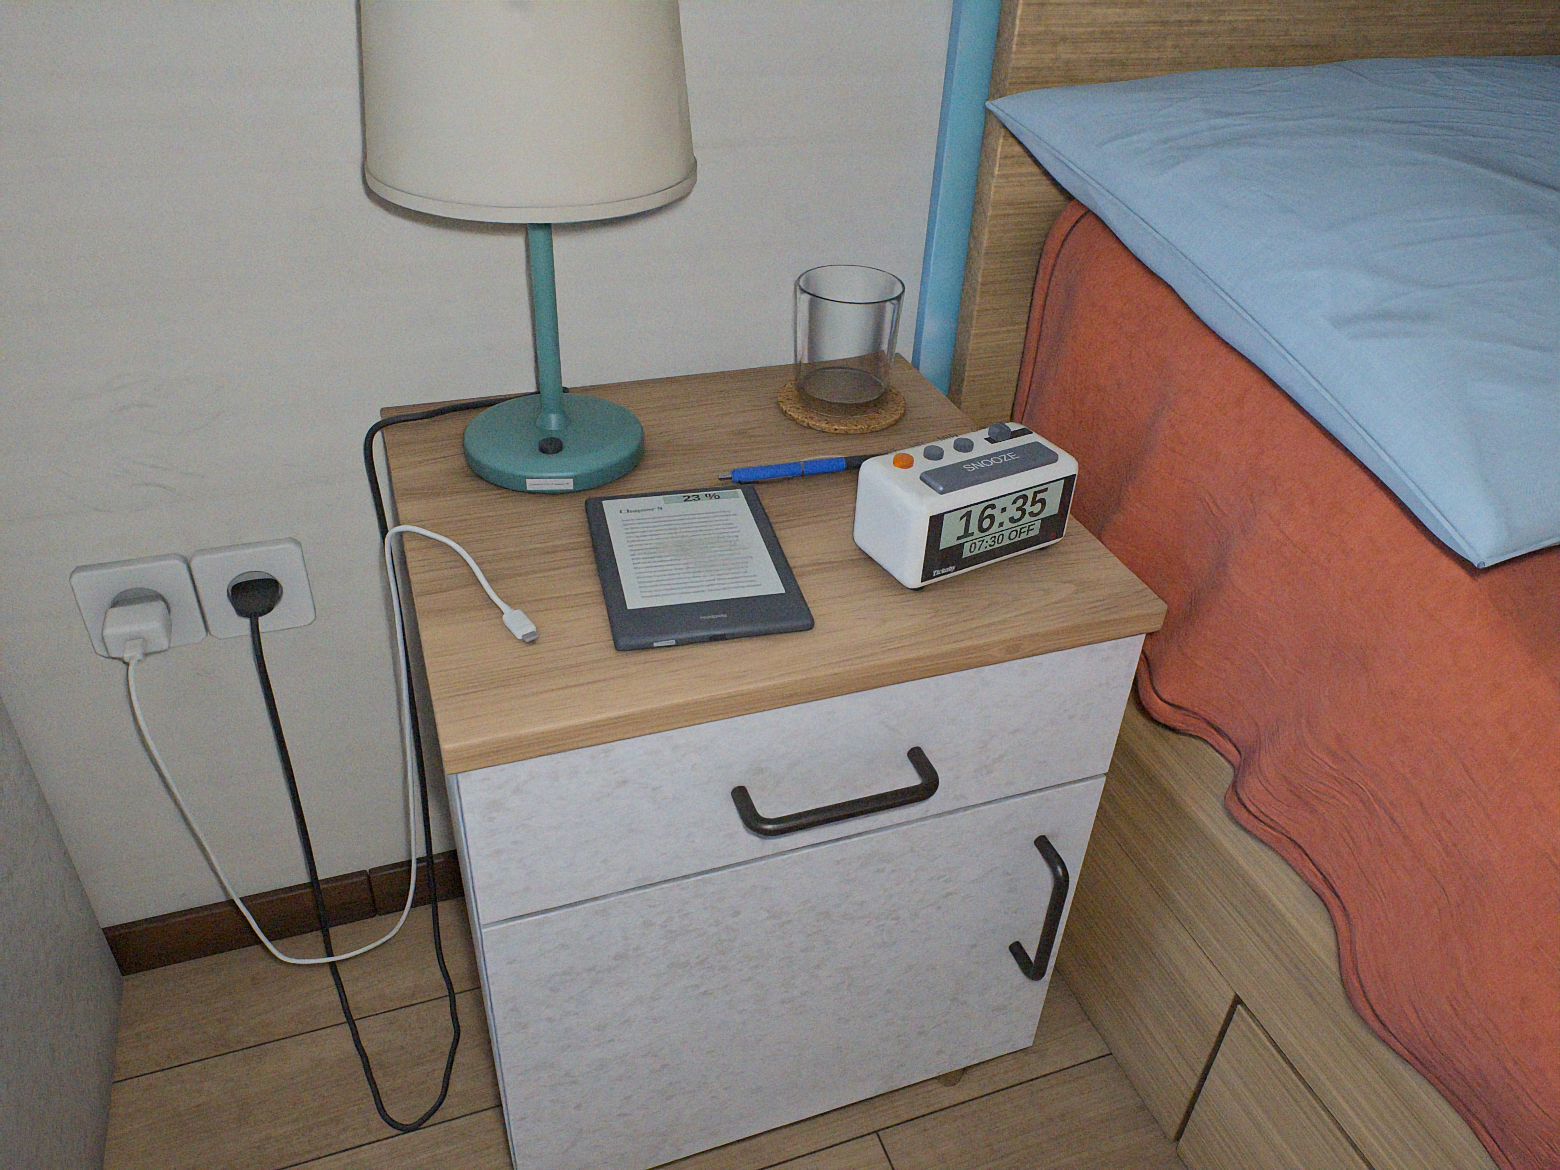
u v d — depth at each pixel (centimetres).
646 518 74.3
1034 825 79.2
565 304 89.5
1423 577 62.3
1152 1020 97.9
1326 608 67.3
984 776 74.4
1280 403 70.8
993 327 97.9
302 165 78.0
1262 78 79.1
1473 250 62.5
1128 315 80.4
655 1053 78.6
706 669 63.4
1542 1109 56.5
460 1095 101.1
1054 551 75.0
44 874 92.3
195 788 101.9
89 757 96.7
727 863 70.4
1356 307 60.6
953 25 87.0
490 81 60.3
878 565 72.7
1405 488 56.0
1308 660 69.3
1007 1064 106.0
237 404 85.1
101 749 96.7
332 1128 98.1
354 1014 107.1
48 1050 86.8
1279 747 70.8
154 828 102.7
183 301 80.0
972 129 91.0
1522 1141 59.6
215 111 74.5
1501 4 97.8
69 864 98.8
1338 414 59.8
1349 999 69.2
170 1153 95.7
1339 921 71.2
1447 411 55.7
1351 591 65.6
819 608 68.6
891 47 87.3
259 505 89.9
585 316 90.6
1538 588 61.5
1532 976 56.4
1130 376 80.6
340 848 111.2
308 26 73.8
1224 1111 90.2
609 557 70.4
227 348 82.7
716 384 93.3
